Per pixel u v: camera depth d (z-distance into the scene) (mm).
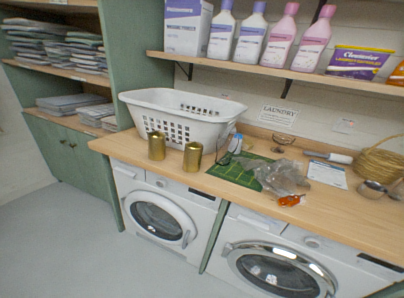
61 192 1669
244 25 784
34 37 1013
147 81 1012
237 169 793
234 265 923
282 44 748
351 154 985
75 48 988
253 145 996
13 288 1020
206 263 1133
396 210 681
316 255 716
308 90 932
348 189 764
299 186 742
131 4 763
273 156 946
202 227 938
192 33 846
